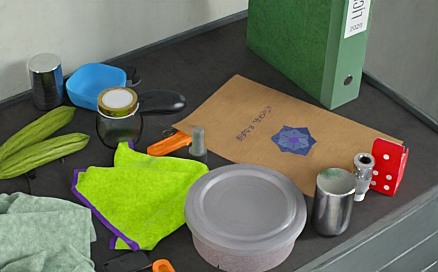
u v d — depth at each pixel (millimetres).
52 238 1075
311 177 1230
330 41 1291
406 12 2009
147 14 1470
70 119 1276
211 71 1454
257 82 1430
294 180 1224
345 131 1322
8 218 1040
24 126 1317
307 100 1390
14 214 1050
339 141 1301
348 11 1238
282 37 1406
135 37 1484
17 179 1212
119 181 1183
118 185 1180
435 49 2212
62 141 1231
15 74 1355
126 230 1116
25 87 1386
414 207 1189
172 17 1514
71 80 1360
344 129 1326
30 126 1244
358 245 1139
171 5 1494
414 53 2150
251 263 1054
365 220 1159
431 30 2139
